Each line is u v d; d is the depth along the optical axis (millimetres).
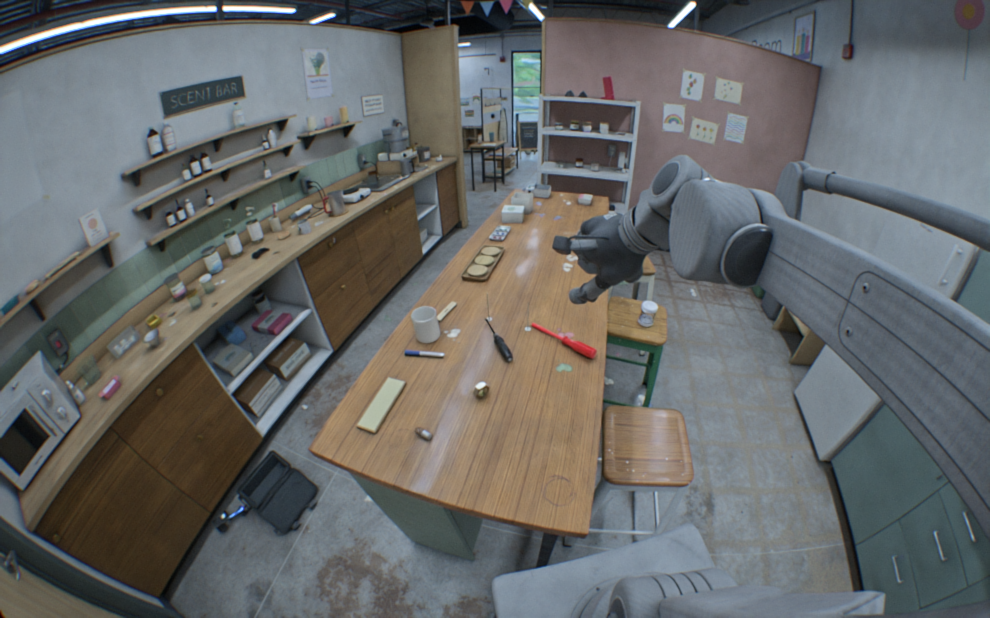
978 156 595
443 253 3558
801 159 2591
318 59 1968
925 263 809
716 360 2197
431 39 2849
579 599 370
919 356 77
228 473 1228
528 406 841
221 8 1050
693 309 2716
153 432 834
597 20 2428
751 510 1275
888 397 92
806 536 1075
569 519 593
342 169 2631
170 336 1016
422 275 3179
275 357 1860
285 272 1784
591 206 2105
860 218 1781
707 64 2404
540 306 1200
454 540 998
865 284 112
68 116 461
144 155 959
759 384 1975
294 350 1925
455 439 756
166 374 929
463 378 919
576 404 844
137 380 785
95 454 537
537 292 1274
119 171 839
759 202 213
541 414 819
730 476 1458
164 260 1218
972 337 50
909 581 458
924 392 71
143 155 953
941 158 886
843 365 1366
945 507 461
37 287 448
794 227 172
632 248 394
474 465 700
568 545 1242
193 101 1141
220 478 1171
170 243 1242
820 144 2249
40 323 500
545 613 355
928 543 465
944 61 622
